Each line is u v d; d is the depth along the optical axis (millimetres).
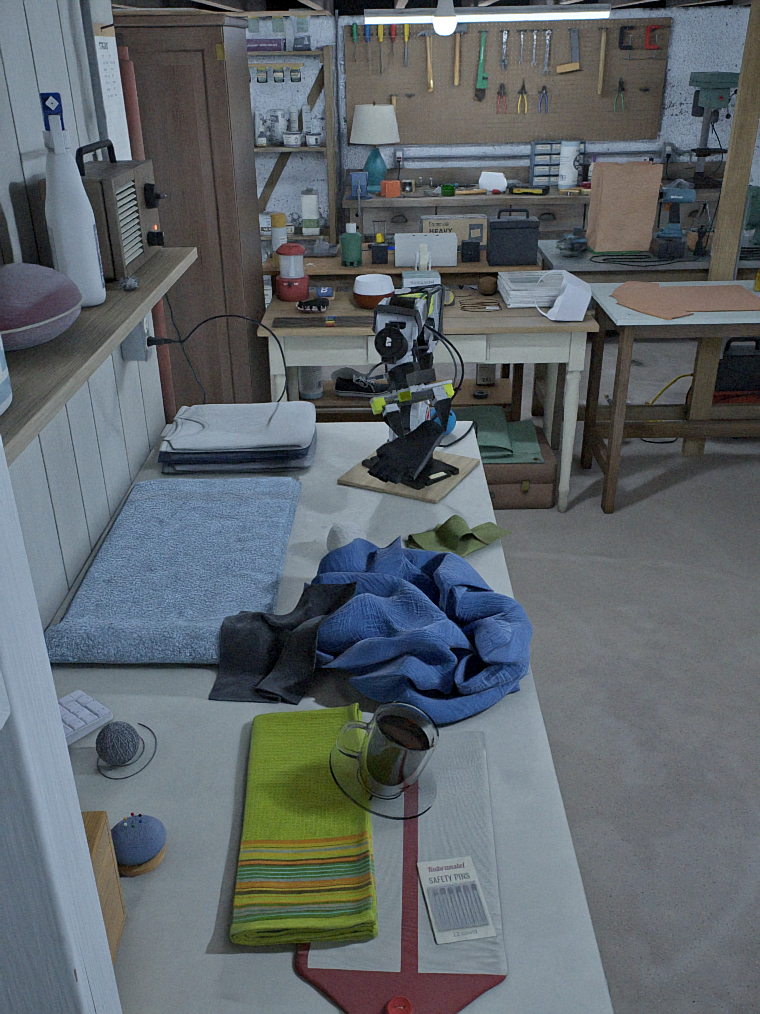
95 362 1068
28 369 1020
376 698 1271
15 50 1382
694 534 3514
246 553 1635
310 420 2111
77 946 386
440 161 5843
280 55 5584
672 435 4008
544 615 3031
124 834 1030
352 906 959
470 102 5655
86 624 1390
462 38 5499
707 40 5520
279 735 1210
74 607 1498
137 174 1462
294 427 2073
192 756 1199
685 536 3501
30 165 1431
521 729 1235
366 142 5388
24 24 1418
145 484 1911
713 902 2014
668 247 3888
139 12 2963
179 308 3316
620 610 3051
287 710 1279
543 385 4472
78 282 1242
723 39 5516
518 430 3864
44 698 350
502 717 1257
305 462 1997
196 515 1779
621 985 1841
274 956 934
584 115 5680
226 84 2994
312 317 3440
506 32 5443
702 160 5570
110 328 1167
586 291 3443
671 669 2759
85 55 1702
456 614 1376
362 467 1996
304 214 5678
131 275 1444
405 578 1497
